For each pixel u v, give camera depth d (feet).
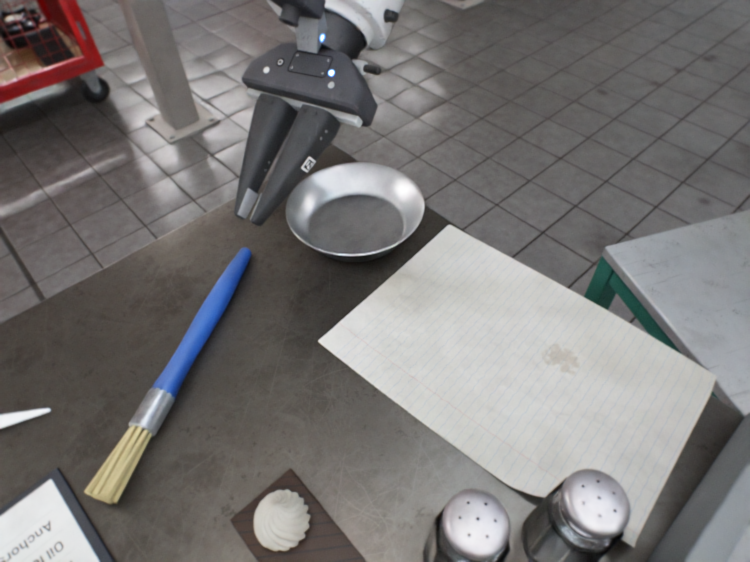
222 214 2.028
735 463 1.099
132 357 1.606
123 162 6.879
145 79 8.326
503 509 0.985
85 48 7.135
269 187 1.482
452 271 1.796
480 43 8.795
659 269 1.993
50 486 1.341
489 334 1.620
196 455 1.395
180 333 1.660
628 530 1.230
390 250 1.784
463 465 1.356
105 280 1.819
